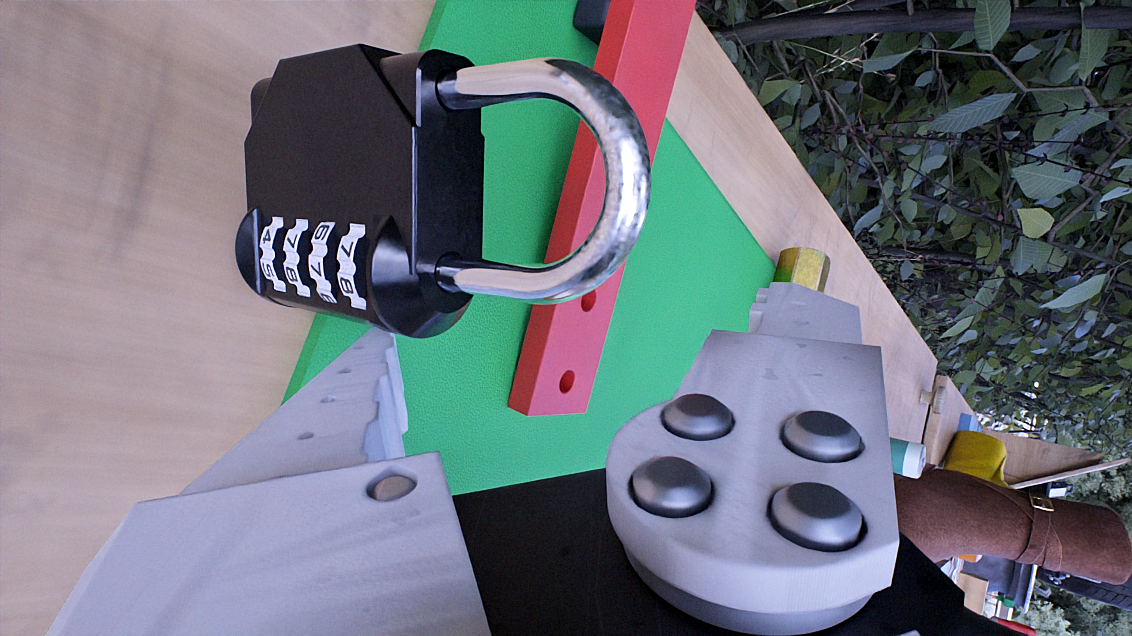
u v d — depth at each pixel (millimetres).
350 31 130
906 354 676
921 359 758
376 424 82
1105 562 610
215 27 110
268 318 125
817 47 1075
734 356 66
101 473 107
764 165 305
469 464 170
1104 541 617
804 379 61
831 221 401
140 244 106
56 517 103
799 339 69
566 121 180
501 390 176
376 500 55
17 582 100
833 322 100
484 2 151
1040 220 1104
